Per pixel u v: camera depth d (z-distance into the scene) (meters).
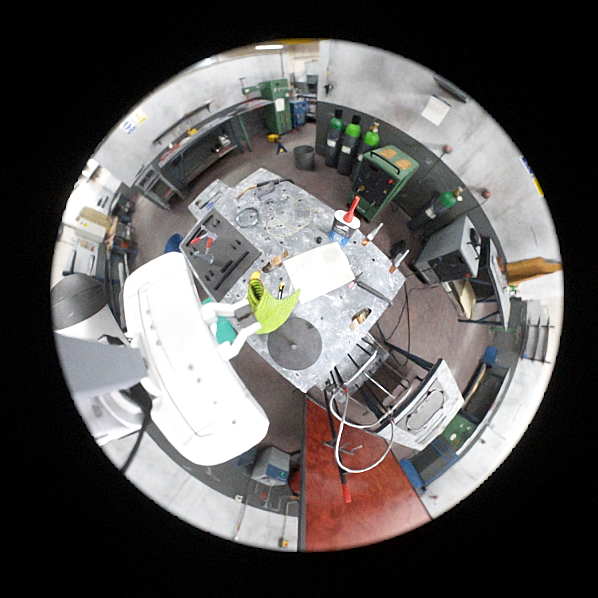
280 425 1.275
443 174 0.621
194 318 0.080
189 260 0.556
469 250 0.630
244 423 0.064
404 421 0.528
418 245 1.454
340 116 0.685
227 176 1.554
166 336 0.063
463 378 1.275
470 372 1.277
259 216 0.579
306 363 0.489
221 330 0.675
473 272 0.621
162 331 0.062
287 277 0.556
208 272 0.551
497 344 1.116
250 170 1.555
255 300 0.144
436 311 1.385
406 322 1.377
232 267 0.537
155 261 0.074
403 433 0.524
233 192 0.595
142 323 0.054
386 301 0.548
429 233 1.397
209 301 0.687
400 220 1.480
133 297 0.053
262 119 1.349
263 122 1.442
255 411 0.073
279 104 0.891
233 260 0.554
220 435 0.050
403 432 0.525
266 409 1.296
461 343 1.338
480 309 1.379
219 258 0.555
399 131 0.559
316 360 0.490
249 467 0.846
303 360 0.490
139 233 1.517
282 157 1.577
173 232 1.482
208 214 0.577
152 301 0.065
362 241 0.569
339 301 0.548
